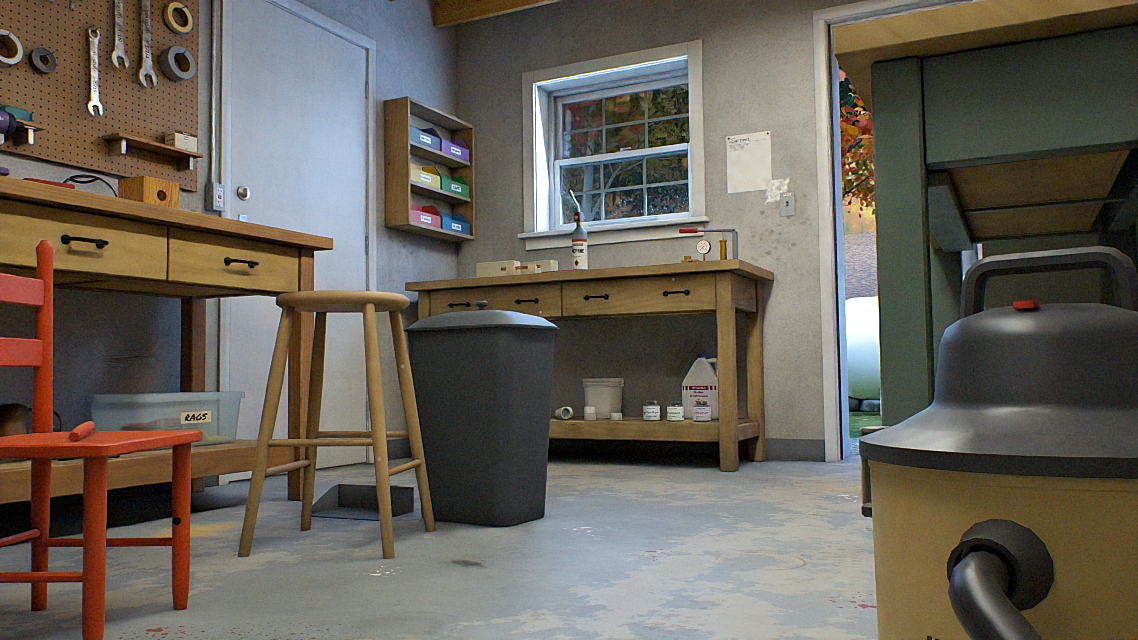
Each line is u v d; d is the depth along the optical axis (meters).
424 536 2.307
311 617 1.542
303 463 2.350
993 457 0.730
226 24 3.580
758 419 4.104
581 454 4.595
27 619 1.554
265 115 3.771
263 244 2.894
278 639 1.415
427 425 2.560
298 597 1.684
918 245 1.196
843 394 4.214
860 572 1.829
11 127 2.375
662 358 4.449
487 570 1.895
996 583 0.643
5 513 2.745
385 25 4.519
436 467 2.544
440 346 2.530
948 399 0.852
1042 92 1.148
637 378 4.505
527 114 4.840
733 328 3.750
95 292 3.044
